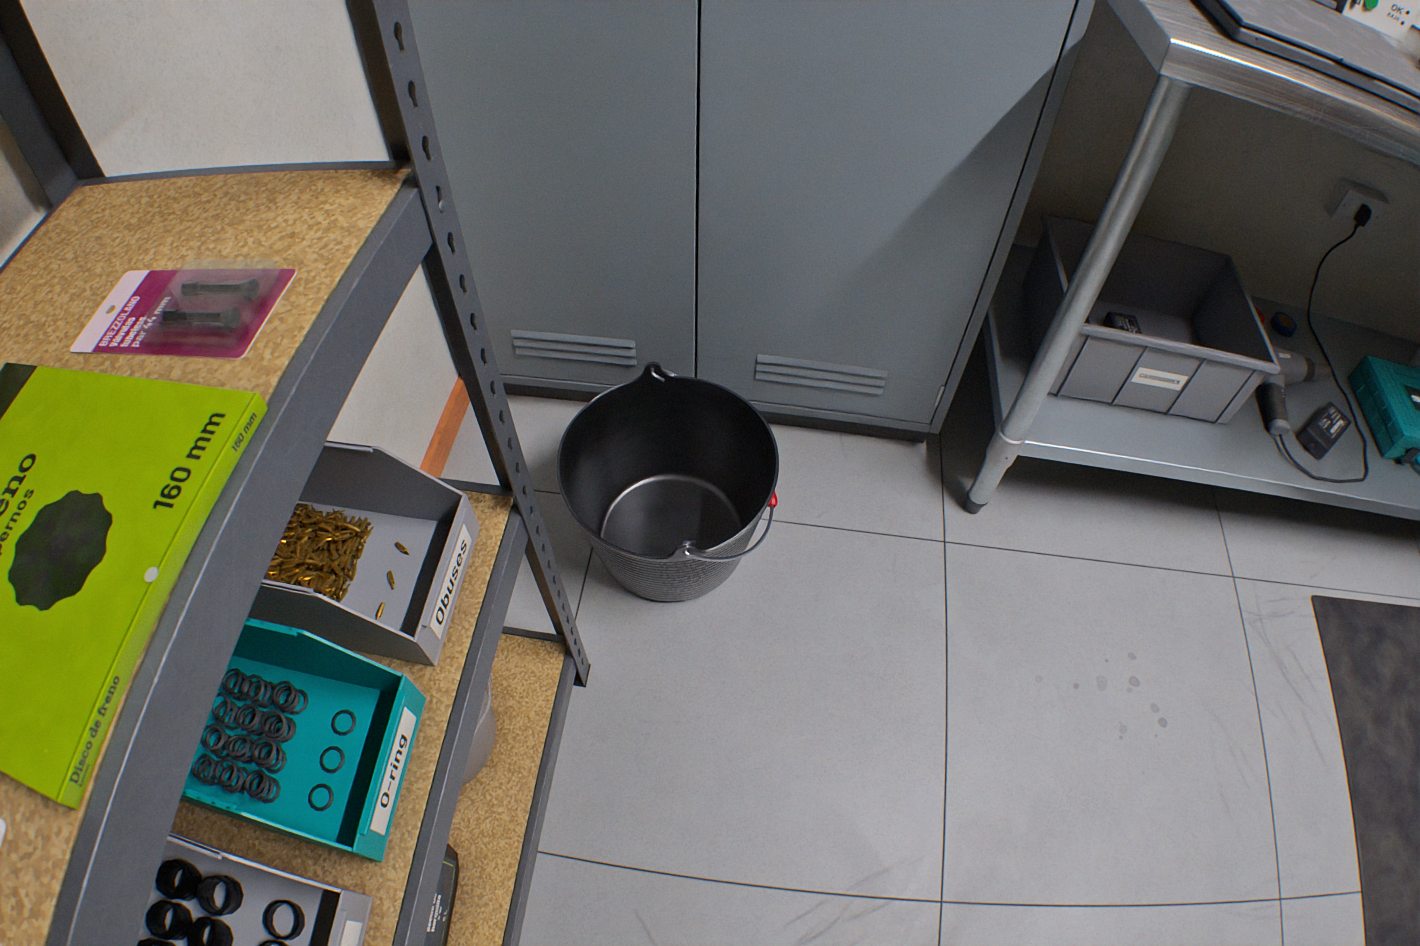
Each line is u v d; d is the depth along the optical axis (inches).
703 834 41.30
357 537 27.61
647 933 38.16
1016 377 49.18
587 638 47.74
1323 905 37.29
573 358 52.23
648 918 38.62
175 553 10.99
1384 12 29.76
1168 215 53.98
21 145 15.83
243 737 23.13
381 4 13.21
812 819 41.85
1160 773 42.94
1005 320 52.23
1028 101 32.24
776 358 49.88
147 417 12.37
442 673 25.84
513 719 39.96
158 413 12.42
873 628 48.53
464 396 56.82
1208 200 51.87
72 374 13.02
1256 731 44.21
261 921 20.53
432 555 28.23
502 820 36.93
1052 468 55.90
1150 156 28.44
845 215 39.81
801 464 55.46
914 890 39.56
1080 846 40.65
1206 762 43.20
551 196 41.13
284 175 17.49
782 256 42.84
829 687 46.31
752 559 51.12
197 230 16.31
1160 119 26.95
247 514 12.39
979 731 44.76
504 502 29.79
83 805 8.91
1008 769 43.40
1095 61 45.02
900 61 31.84
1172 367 44.18
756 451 47.79
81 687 9.46
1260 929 36.94
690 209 40.90
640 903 39.06
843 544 51.89
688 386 48.57
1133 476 55.73
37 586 10.34
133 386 12.80
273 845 22.09
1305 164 46.70
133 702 9.91
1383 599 49.73
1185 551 52.04
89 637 9.92
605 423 48.61
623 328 49.47
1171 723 44.77
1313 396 49.90
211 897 20.59
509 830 36.67
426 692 25.43
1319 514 54.23
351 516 29.07
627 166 38.95
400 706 22.74
